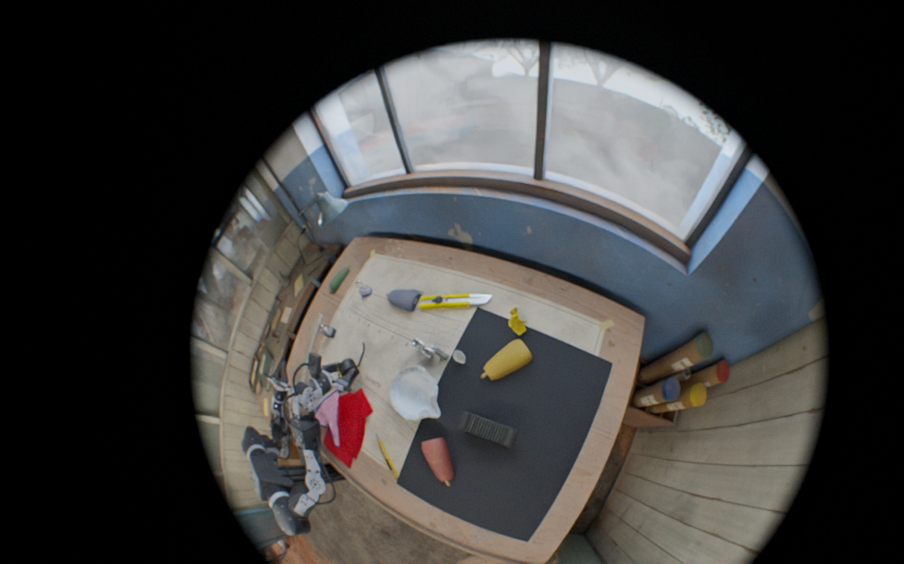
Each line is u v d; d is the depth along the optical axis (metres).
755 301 0.268
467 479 0.481
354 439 0.493
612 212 0.435
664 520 0.553
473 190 0.502
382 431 0.514
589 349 0.567
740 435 0.376
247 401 0.636
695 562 0.192
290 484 0.265
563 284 0.619
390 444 0.505
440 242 0.771
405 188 0.538
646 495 0.824
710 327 0.514
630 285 0.598
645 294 0.595
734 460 0.351
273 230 0.573
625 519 0.851
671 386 0.676
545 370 0.550
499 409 0.527
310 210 0.604
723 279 0.327
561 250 0.603
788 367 0.181
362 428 0.505
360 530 1.088
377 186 0.537
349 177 0.514
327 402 0.525
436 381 0.550
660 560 0.363
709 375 0.619
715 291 0.383
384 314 0.605
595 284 0.680
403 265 0.654
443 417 0.523
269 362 0.703
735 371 0.527
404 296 0.574
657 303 0.597
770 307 0.221
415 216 0.642
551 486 0.473
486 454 0.498
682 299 0.509
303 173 0.286
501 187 0.494
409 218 0.659
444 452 0.475
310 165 0.258
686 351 0.598
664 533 0.486
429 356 0.544
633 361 0.556
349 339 0.587
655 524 0.591
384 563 0.980
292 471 0.333
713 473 0.439
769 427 0.223
